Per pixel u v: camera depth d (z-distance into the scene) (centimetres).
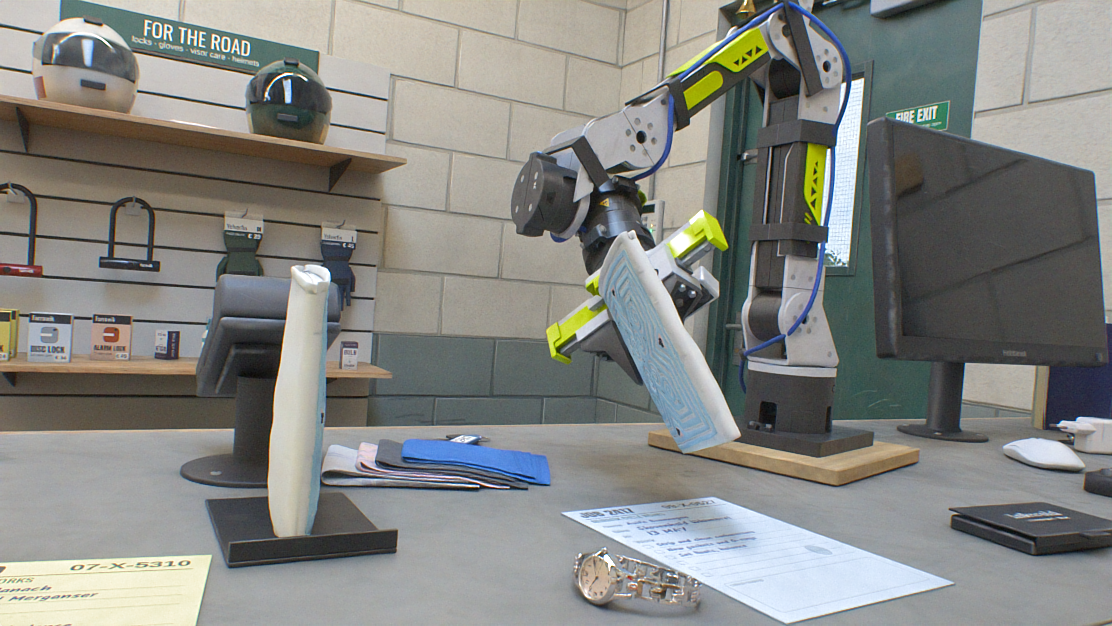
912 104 218.0
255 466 60.6
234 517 49.7
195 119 249.8
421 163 288.3
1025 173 110.4
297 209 266.3
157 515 49.9
